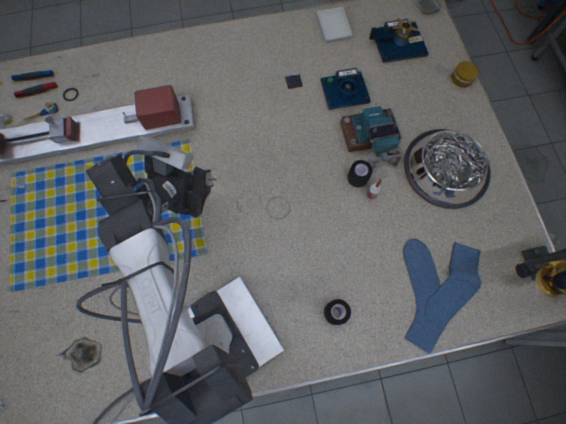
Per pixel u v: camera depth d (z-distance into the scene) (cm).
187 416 41.7
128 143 99.9
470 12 215.8
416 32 109.7
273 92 104.7
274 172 97.0
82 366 82.5
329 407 151.3
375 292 87.3
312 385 154.0
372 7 114.3
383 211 93.5
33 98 104.7
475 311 85.7
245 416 150.5
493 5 216.8
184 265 36.4
